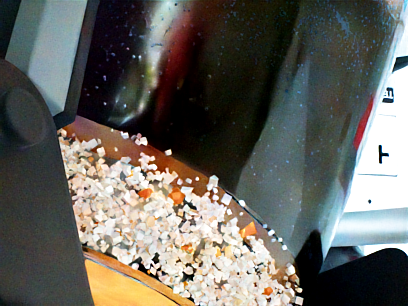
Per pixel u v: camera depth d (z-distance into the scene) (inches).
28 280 3.67
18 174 3.84
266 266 5.75
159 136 5.46
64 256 3.88
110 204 5.23
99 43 5.50
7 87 3.98
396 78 21.44
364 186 20.87
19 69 4.08
